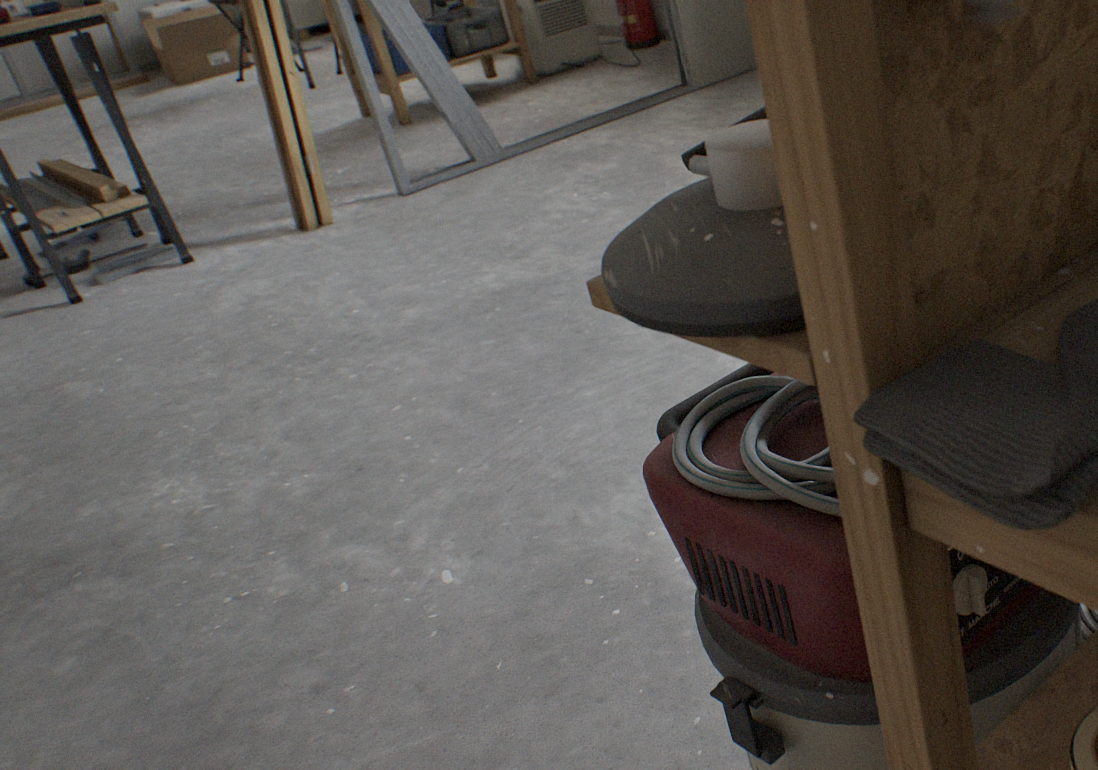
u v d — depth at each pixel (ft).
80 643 6.250
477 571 6.320
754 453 3.324
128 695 5.798
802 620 3.194
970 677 3.272
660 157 12.866
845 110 1.902
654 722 5.109
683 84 15.434
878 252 2.038
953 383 2.093
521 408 7.963
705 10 15.175
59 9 10.711
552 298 9.652
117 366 9.682
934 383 2.101
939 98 2.132
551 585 6.112
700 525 3.360
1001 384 2.066
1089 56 2.434
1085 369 2.003
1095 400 1.904
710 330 2.300
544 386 8.213
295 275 11.087
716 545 3.343
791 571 3.114
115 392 9.204
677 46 15.228
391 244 11.504
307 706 5.532
